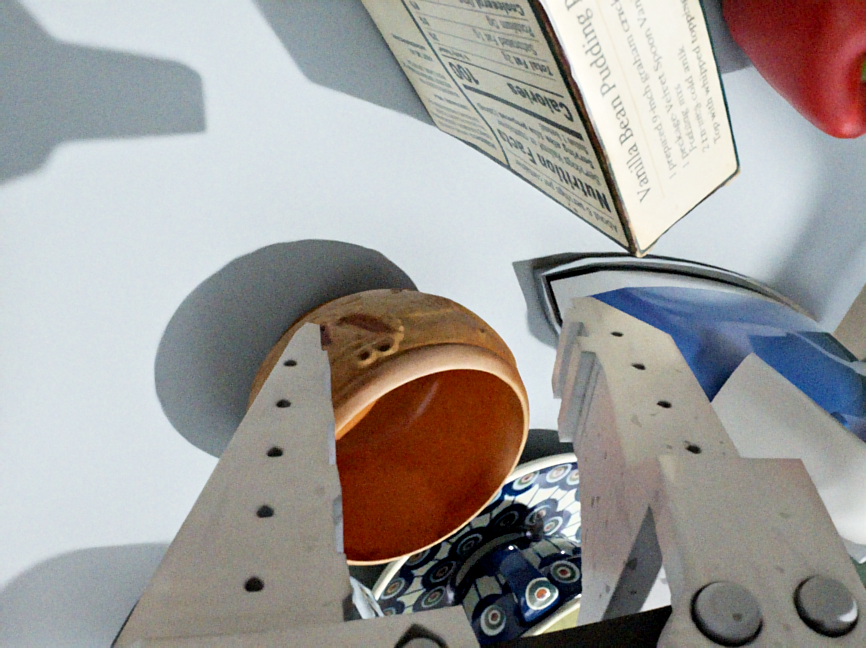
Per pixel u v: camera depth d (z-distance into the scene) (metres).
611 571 0.077
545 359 0.287
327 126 0.185
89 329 0.180
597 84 0.111
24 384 0.177
